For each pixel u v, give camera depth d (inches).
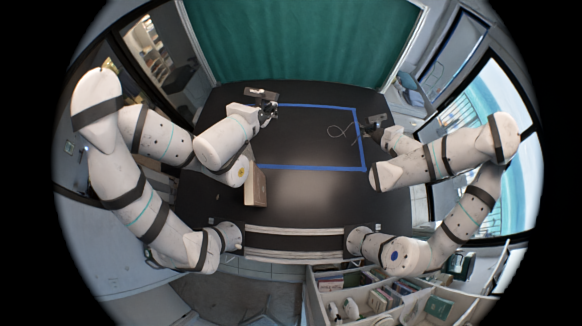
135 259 16.75
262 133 33.20
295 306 41.95
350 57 31.43
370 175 16.85
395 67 29.46
